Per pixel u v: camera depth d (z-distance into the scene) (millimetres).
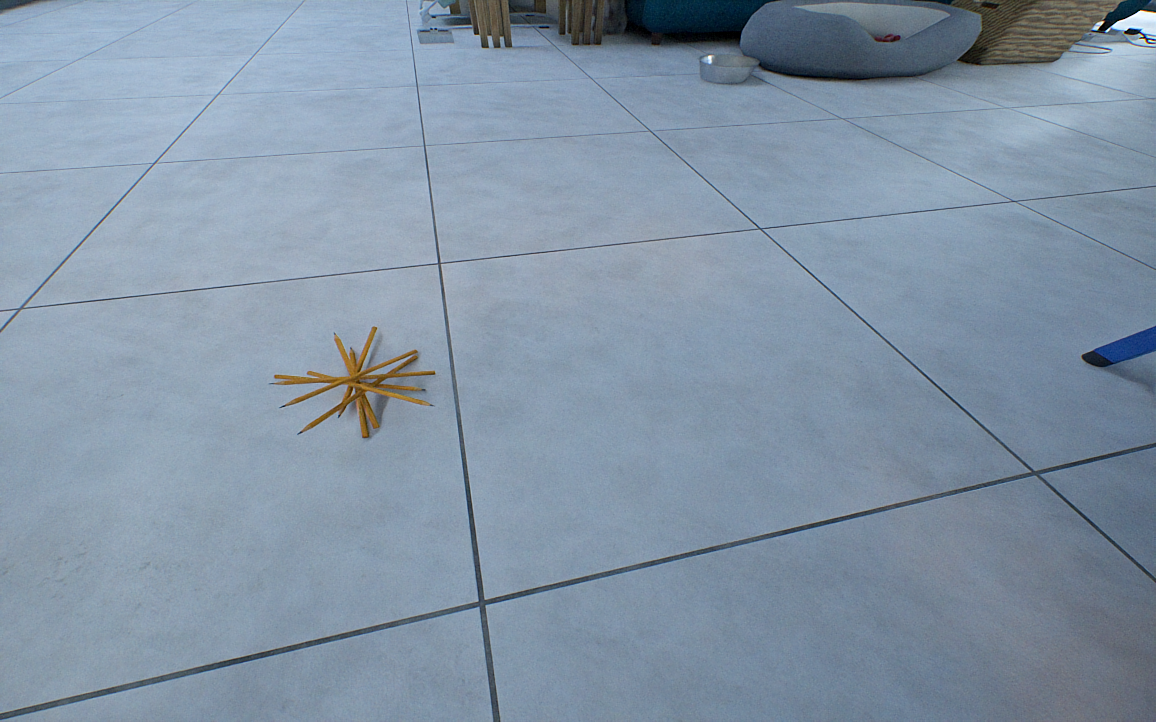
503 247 703
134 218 748
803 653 324
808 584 358
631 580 358
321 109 1156
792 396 496
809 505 405
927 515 400
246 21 1977
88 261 658
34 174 860
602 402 486
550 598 347
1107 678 316
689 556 372
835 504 406
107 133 1015
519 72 1444
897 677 315
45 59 1464
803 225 768
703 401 489
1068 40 1582
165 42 1664
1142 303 627
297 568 360
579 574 360
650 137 1052
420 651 321
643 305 606
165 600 342
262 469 422
